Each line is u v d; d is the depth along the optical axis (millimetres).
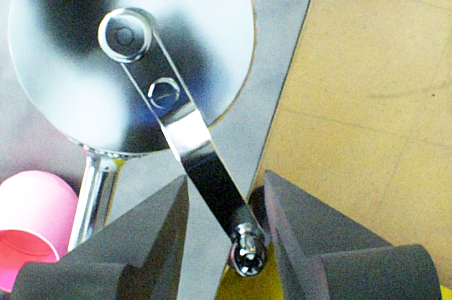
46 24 179
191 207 552
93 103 183
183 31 179
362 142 1551
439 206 1637
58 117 184
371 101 1501
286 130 1535
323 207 158
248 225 179
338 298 115
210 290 594
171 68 179
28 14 178
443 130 1536
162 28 179
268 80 498
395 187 1610
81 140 186
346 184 1605
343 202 1629
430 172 1590
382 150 1561
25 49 180
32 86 182
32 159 529
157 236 150
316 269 125
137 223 156
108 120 185
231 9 178
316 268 124
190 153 177
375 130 1536
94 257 140
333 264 118
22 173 516
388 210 1642
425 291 115
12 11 178
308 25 1416
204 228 562
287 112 1513
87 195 199
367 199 1626
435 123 1528
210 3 178
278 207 166
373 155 1567
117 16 168
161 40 180
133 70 179
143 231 152
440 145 1555
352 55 1448
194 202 549
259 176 1593
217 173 177
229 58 181
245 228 179
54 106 184
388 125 1530
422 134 1541
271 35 482
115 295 117
